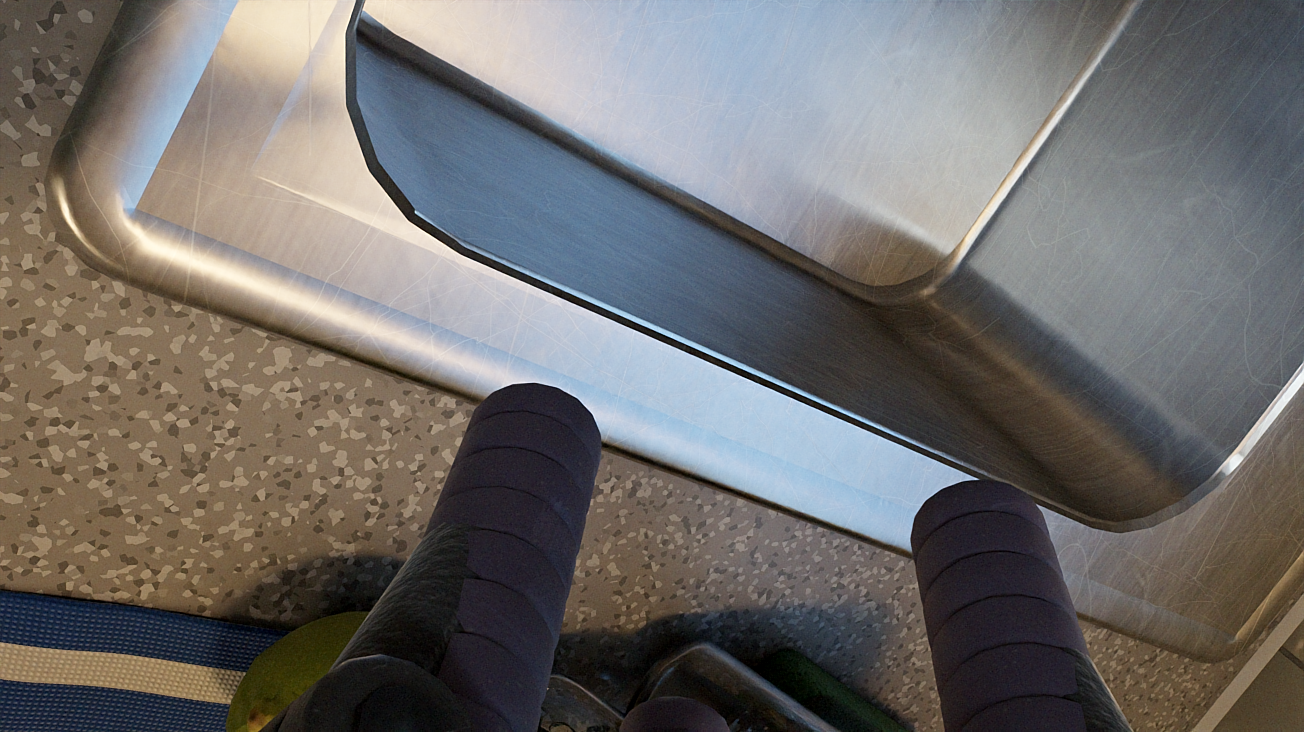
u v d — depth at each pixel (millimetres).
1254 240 500
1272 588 536
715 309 396
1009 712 102
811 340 443
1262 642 560
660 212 483
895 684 462
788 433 374
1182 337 510
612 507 362
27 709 311
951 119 561
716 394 355
